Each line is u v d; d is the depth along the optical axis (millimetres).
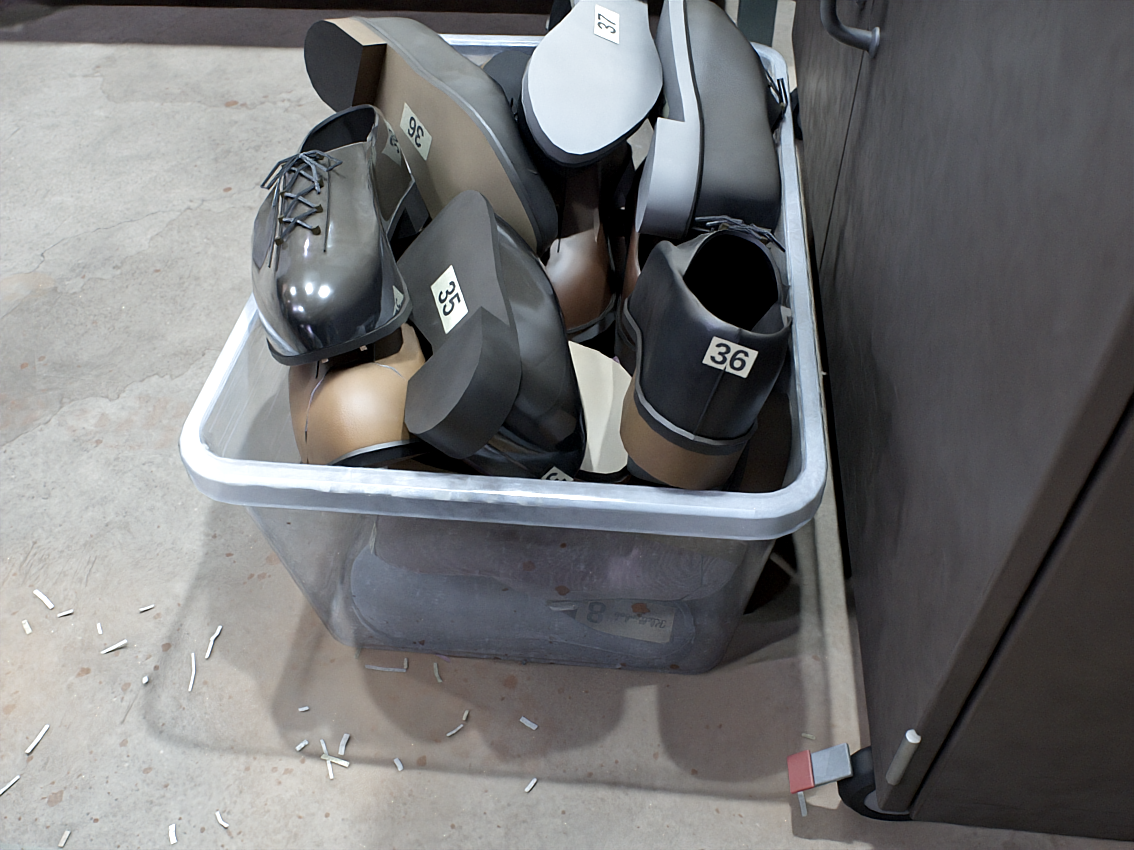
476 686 752
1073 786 517
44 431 953
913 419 542
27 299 1096
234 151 1302
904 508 550
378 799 693
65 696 755
